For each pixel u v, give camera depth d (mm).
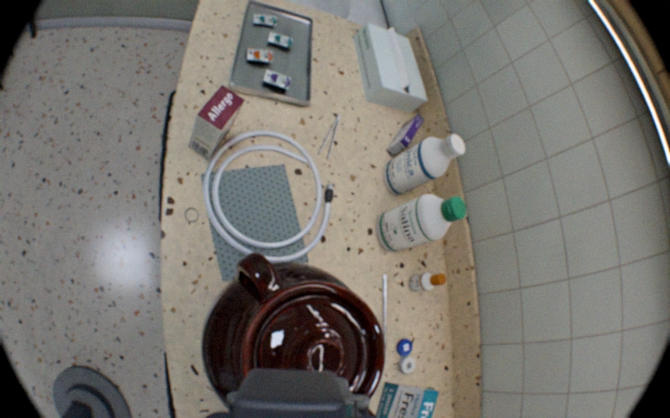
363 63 671
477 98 600
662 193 267
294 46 607
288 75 580
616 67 321
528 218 496
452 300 624
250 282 327
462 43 626
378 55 638
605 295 347
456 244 630
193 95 481
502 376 495
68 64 1066
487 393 515
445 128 668
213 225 450
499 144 555
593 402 312
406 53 693
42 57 974
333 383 95
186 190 442
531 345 456
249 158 505
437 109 689
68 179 1009
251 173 500
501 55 537
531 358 450
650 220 287
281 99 552
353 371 315
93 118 1115
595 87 366
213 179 467
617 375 289
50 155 972
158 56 1339
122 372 940
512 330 498
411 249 618
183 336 386
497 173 560
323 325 310
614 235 346
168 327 379
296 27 626
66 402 683
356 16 807
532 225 488
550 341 424
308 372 107
